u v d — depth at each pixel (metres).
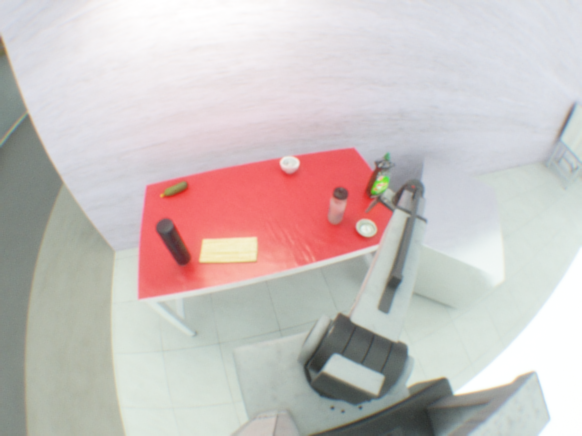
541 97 1.780
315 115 1.444
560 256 1.786
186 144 1.334
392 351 0.325
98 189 1.318
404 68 1.312
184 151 1.363
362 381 0.295
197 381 1.240
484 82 1.499
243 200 1.254
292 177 1.372
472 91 1.556
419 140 1.848
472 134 1.973
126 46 0.807
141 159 1.296
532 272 1.698
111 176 1.293
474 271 1.195
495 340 1.338
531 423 0.125
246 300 1.626
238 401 1.183
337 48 1.141
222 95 1.186
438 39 1.165
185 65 1.000
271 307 1.602
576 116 2.021
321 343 0.367
